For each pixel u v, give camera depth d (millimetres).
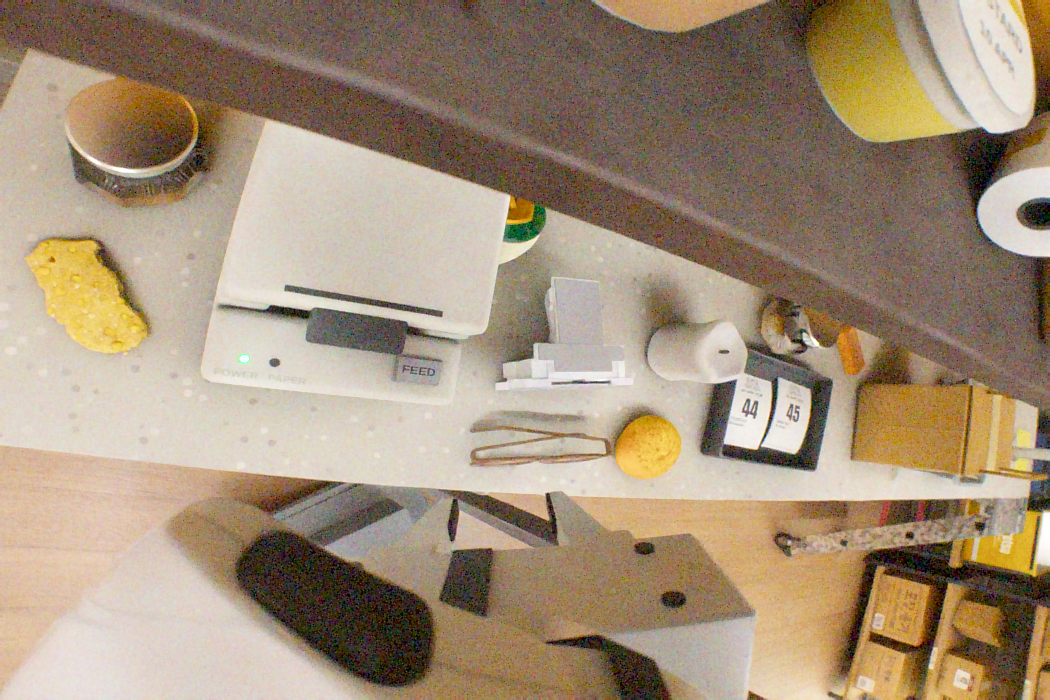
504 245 428
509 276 490
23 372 303
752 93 125
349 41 75
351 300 283
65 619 66
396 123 88
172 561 62
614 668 80
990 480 1164
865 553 2568
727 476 637
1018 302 235
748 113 123
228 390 372
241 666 60
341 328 284
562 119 95
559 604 132
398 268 297
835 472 766
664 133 108
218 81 77
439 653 73
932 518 2686
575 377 467
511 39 90
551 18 94
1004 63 120
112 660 62
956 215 192
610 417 546
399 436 437
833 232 140
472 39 86
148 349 344
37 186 305
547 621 114
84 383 322
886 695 2261
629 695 74
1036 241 194
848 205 146
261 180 259
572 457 475
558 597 135
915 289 168
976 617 2141
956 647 2259
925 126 135
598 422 539
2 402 296
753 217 122
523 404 496
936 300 177
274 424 388
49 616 942
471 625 83
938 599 2352
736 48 123
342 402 414
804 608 2288
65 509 971
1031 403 306
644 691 77
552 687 73
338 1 74
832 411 759
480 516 839
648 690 78
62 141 312
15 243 300
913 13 111
